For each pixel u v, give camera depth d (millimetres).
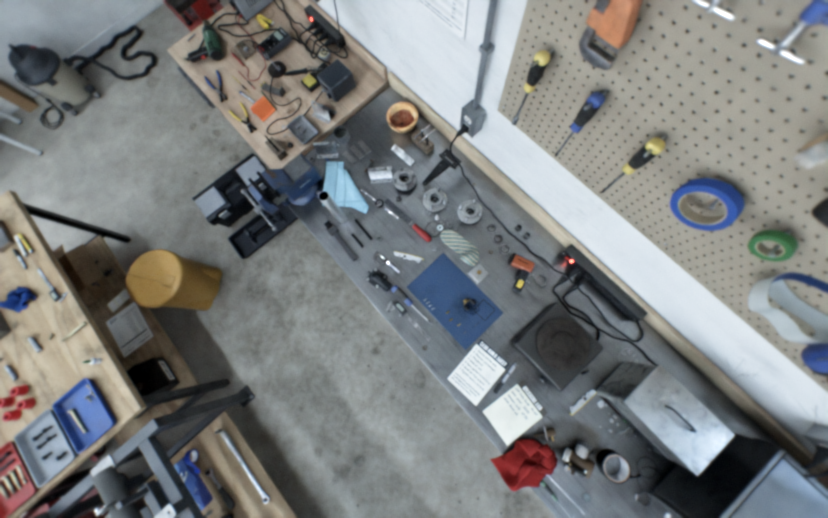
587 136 843
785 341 809
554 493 1156
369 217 1438
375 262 1379
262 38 1701
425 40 1140
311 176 1397
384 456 2040
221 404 1895
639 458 1160
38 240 1717
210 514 1834
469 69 1064
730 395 1159
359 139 1527
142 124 2732
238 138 2633
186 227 2491
